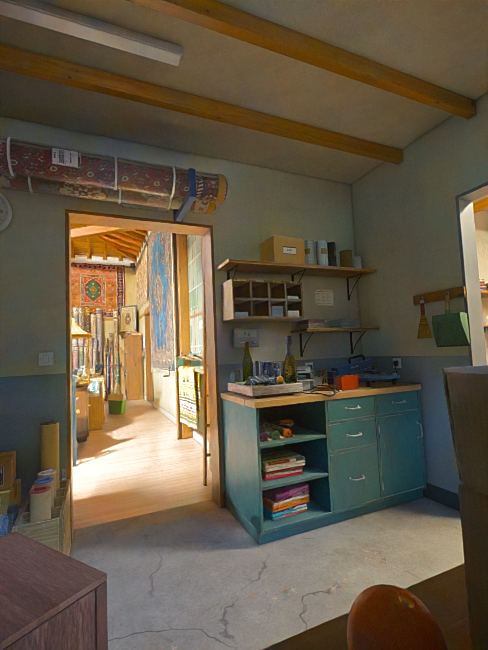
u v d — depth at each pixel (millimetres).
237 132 2558
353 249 3394
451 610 508
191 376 4257
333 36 1805
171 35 1760
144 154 2645
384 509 2541
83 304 10408
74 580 1005
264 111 2347
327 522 2343
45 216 2344
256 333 2804
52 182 2215
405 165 2846
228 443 2604
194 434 4914
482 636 385
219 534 2290
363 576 1809
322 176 3265
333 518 2365
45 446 2107
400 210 2898
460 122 2419
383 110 2388
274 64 1965
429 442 2676
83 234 8161
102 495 3026
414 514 2447
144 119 2375
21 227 2283
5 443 2158
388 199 3014
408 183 2822
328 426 2369
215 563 1976
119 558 2065
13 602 924
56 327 2319
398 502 2603
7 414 2173
